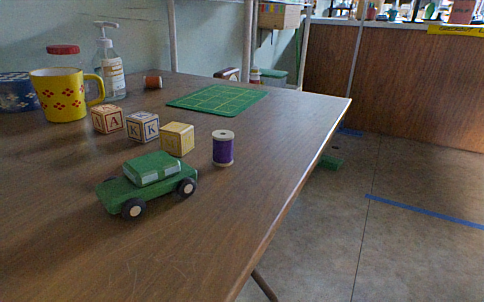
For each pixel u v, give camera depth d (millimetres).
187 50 1203
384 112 2519
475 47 2073
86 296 224
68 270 246
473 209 1627
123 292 229
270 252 1287
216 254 268
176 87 815
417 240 1386
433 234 1428
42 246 269
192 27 1197
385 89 2446
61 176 378
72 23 757
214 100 705
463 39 2087
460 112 2262
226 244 280
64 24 739
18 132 499
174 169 330
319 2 2846
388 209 1601
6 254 259
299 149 479
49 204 325
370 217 1533
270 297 839
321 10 2985
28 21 667
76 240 277
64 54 661
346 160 2120
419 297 1103
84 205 326
